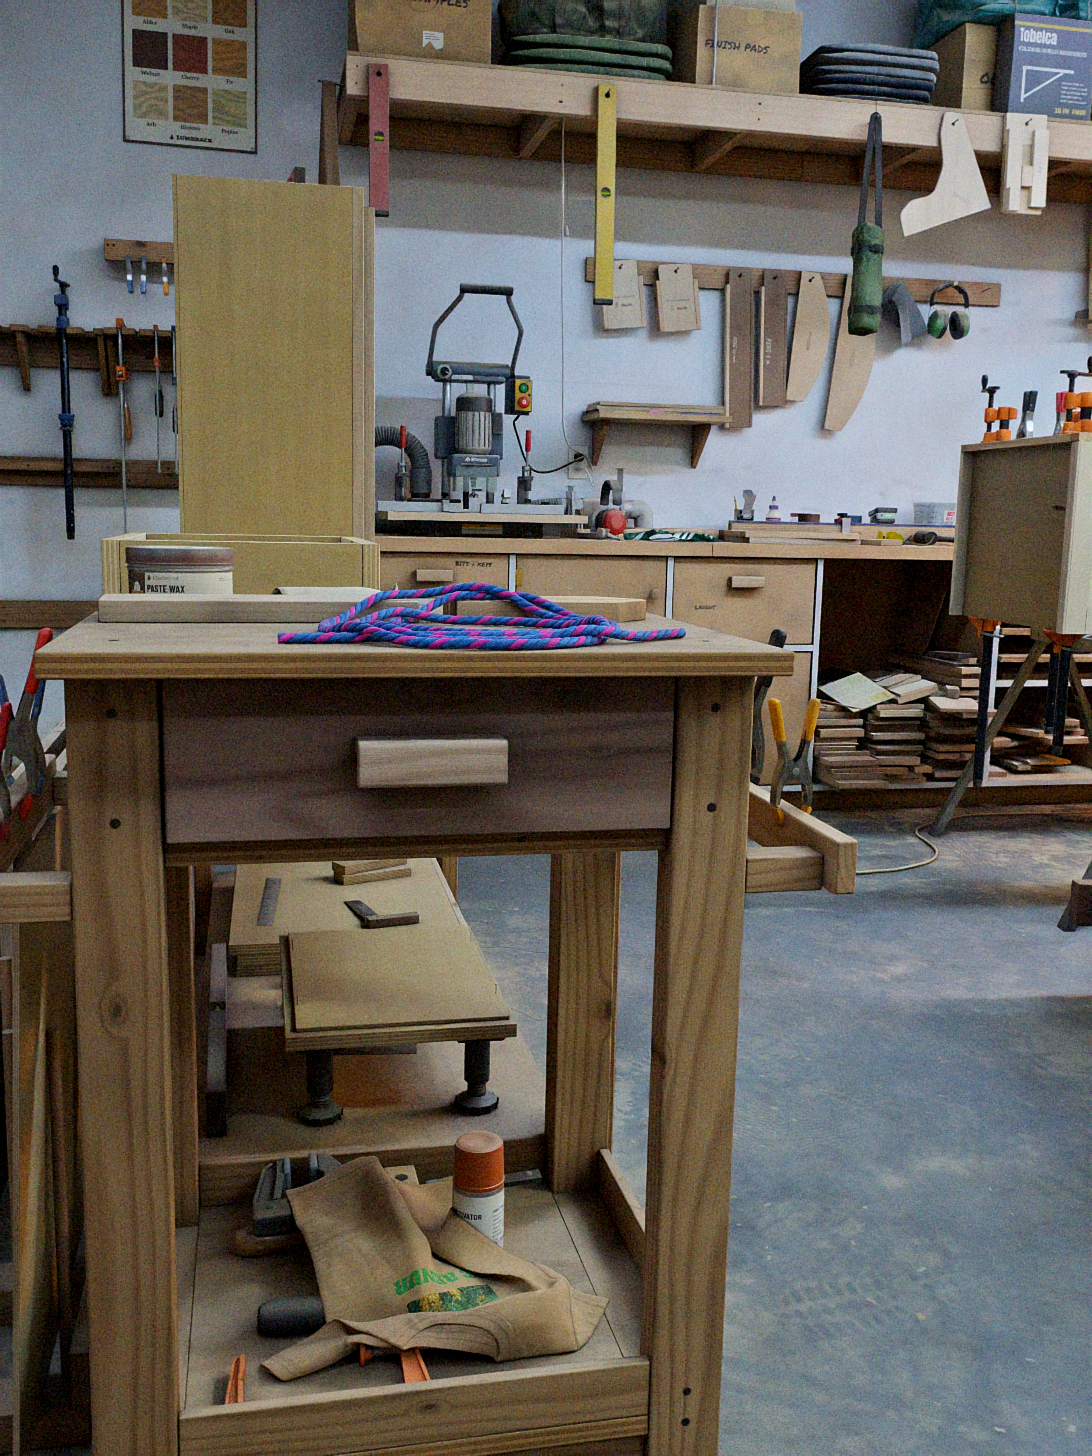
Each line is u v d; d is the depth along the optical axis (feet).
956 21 14.120
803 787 3.892
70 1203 5.149
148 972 3.230
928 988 9.125
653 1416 3.738
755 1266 5.686
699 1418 3.771
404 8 12.552
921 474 16.449
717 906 3.523
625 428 15.564
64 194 13.894
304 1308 4.038
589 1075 4.905
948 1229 6.018
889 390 16.181
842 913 10.822
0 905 3.136
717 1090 3.613
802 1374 4.975
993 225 16.119
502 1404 3.637
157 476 14.487
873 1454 4.557
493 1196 4.257
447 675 3.107
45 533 14.397
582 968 4.830
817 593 14.015
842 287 15.780
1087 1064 7.897
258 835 3.219
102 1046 3.235
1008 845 13.238
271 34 14.066
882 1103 7.306
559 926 4.787
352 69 12.433
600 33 13.210
